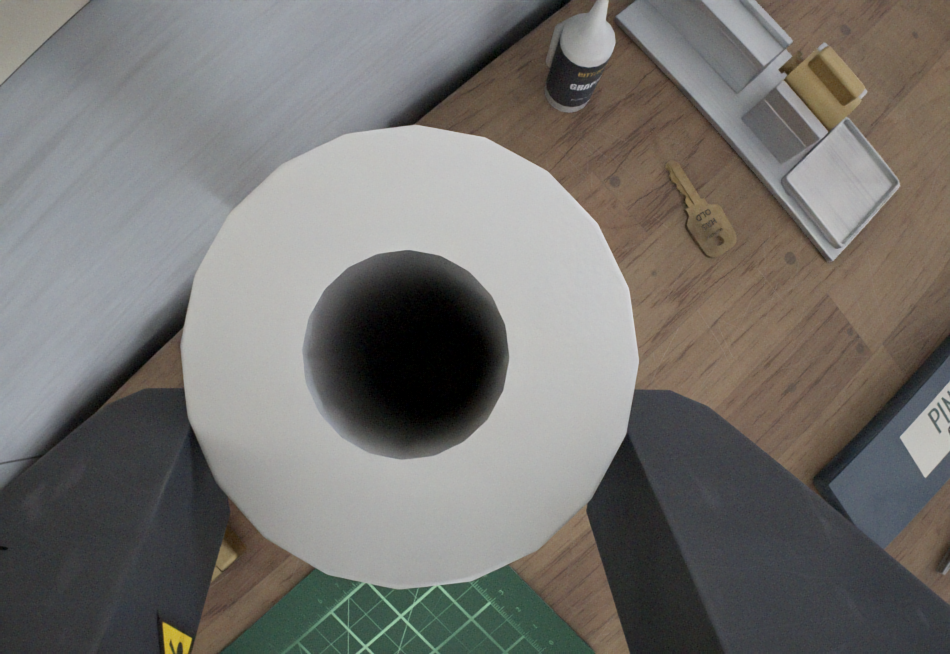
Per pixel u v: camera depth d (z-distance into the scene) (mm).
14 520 69
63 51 142
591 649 325
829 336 343
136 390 333
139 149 203
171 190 240
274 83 234
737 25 316
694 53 347
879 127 353
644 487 85
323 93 269
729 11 317
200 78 197
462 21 307
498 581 327
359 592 325
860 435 333
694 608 67
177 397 95
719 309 342
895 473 318
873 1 360
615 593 95
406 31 275
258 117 246
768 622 63
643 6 349
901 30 359
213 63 196
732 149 349
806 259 346
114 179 205
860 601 65
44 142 163
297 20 210
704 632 64
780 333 342
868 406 340
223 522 104
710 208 343
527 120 348
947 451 319
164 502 77
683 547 73
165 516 77
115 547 67
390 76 303
